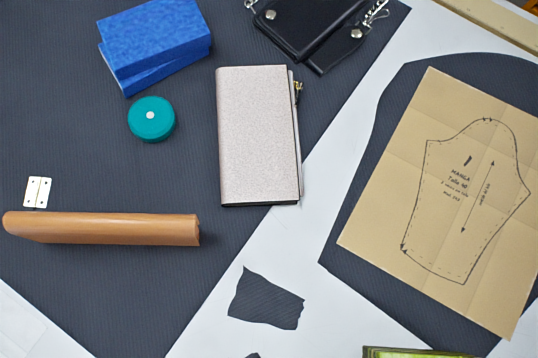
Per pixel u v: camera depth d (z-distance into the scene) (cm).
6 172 49.0
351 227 46.5
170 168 48.8
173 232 38.7
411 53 52.5
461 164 48.3
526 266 45.2
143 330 44.1
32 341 44.1
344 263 45.6
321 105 50.6
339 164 48.8
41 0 55.1
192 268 45.7
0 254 46.4
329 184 48.2
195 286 45.2
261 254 46.2
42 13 54.6
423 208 47.0
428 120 49.7
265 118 48.0
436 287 44.7
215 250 46.2
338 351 43.5
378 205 47.1
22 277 45.7
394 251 45.8
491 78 51.2
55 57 52.9
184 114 50.6
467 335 43.5
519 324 44.0
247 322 44.4
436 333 43.6
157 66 49.4
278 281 45.5
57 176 48.8
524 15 53.7
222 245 46.4
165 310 44.6
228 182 46.1
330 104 50.6
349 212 47.1
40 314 44.9
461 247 45.8
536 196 47.2
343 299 44.9
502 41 52.8
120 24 48.1
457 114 49.9
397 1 54.3
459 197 47.2
